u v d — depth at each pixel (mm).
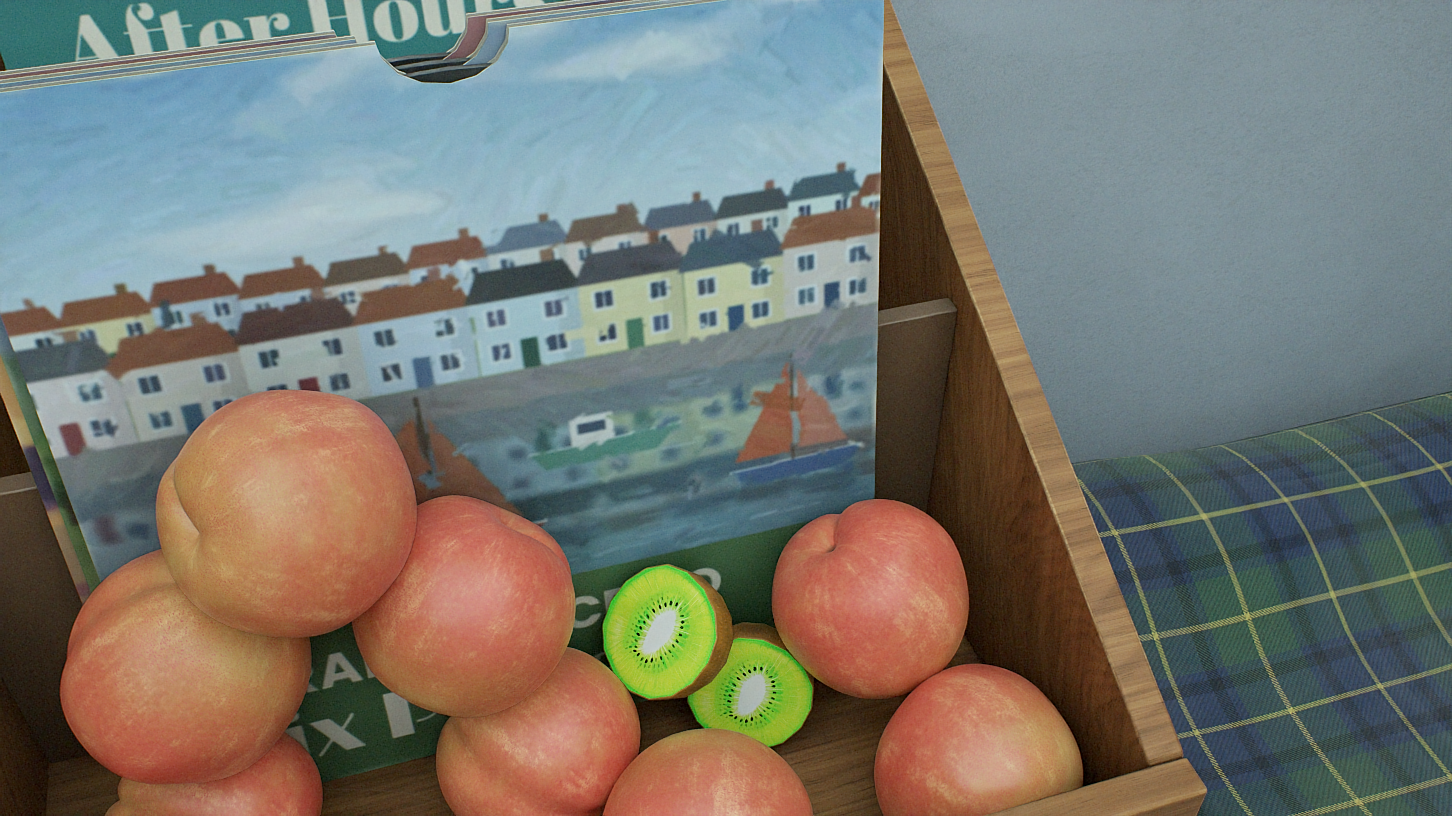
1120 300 958
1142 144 869
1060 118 834
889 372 595
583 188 484
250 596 418
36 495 498
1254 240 961
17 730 557
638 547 573
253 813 495
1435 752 720
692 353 533
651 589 566
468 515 490
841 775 592
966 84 796
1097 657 522
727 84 481
